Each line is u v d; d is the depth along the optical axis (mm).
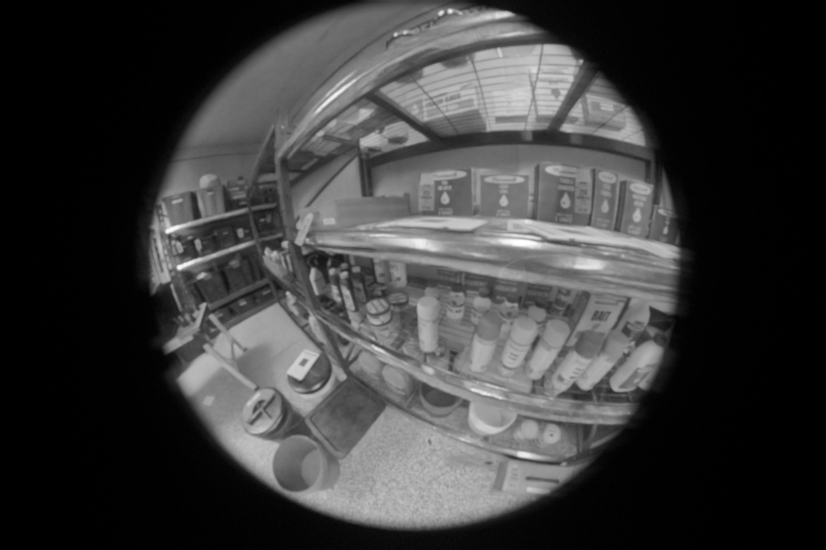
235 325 1437
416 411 813
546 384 591
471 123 487
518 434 472
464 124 501
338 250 400
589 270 140
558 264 164
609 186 258
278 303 1915
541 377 333
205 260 1057
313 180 1386
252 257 1703
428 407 653
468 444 537
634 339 227
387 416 780
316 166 1173
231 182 1262
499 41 90
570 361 253
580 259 148
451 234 244
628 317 255
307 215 490
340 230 412
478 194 723
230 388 656
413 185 882
